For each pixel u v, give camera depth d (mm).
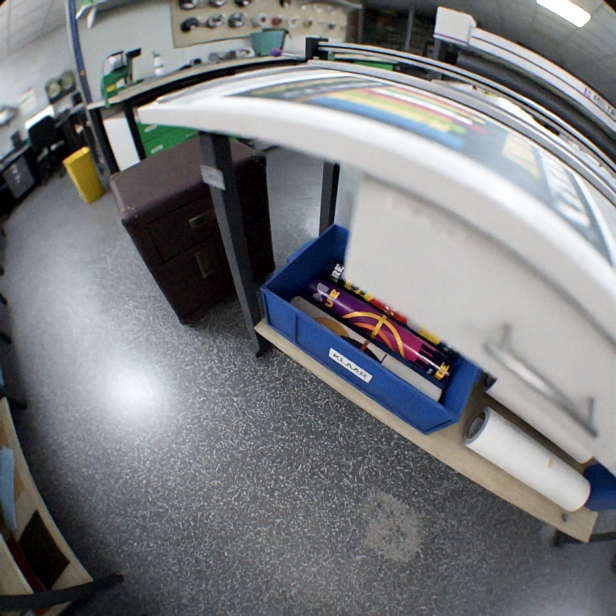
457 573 568
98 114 1144
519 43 382
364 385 723
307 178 1800
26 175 2029
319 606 543
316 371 796
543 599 338
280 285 777
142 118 328
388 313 851
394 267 280
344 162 205
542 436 644
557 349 187
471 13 2071
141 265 1323
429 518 713
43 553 348
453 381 717
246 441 875
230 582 584
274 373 1018
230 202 494
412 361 759
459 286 237
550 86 487
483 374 786
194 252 862
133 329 1103
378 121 205
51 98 1824
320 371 796
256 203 898
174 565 594
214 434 882
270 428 904
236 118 233
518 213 137
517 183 163
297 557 655
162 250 763
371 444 875
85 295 1210
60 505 616
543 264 143
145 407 915
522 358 229
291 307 674
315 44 491
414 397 582
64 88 1901
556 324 176
